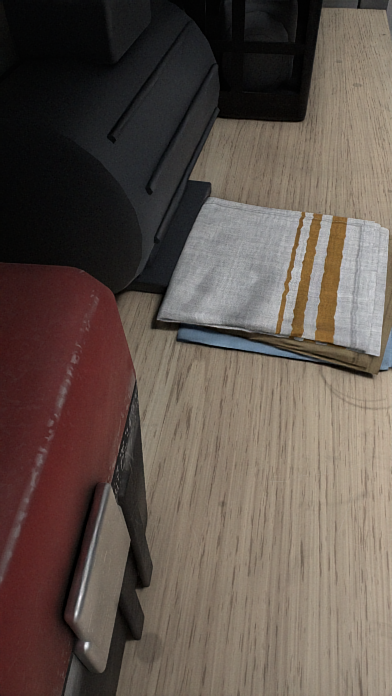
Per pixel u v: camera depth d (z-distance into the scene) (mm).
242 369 379
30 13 326
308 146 578
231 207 483
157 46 386
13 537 122
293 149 574
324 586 282
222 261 436
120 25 333
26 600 122
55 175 312
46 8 321
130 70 353
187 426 349
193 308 396
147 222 334
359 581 284
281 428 347
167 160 351
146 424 351
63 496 142
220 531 303
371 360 371
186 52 411
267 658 261
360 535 300
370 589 281
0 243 365
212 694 252
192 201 494
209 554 295
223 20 615
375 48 751
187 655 263
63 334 161
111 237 338
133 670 259
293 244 448
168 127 365
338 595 279
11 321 163
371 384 368
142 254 347
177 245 453
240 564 291
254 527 304
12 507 126
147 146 337
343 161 556
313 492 317
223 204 486
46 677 135
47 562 133
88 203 322
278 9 602
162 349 393
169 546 298
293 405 358
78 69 333
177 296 406
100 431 172
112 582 174
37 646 128
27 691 124
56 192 321
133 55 363
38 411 143
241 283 419
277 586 283
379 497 314
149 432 347
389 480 321
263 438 342
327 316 393
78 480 153
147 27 393
